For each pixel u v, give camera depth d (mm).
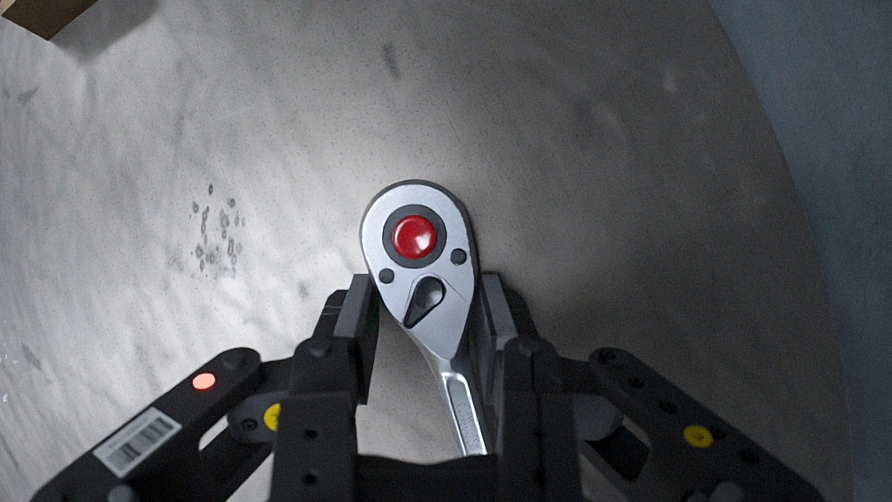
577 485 54
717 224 151
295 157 143
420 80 146
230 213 142
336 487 53
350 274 144
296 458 57
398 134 145
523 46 148
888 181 113
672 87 150
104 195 139
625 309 149
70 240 138
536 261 147
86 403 138
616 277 149
